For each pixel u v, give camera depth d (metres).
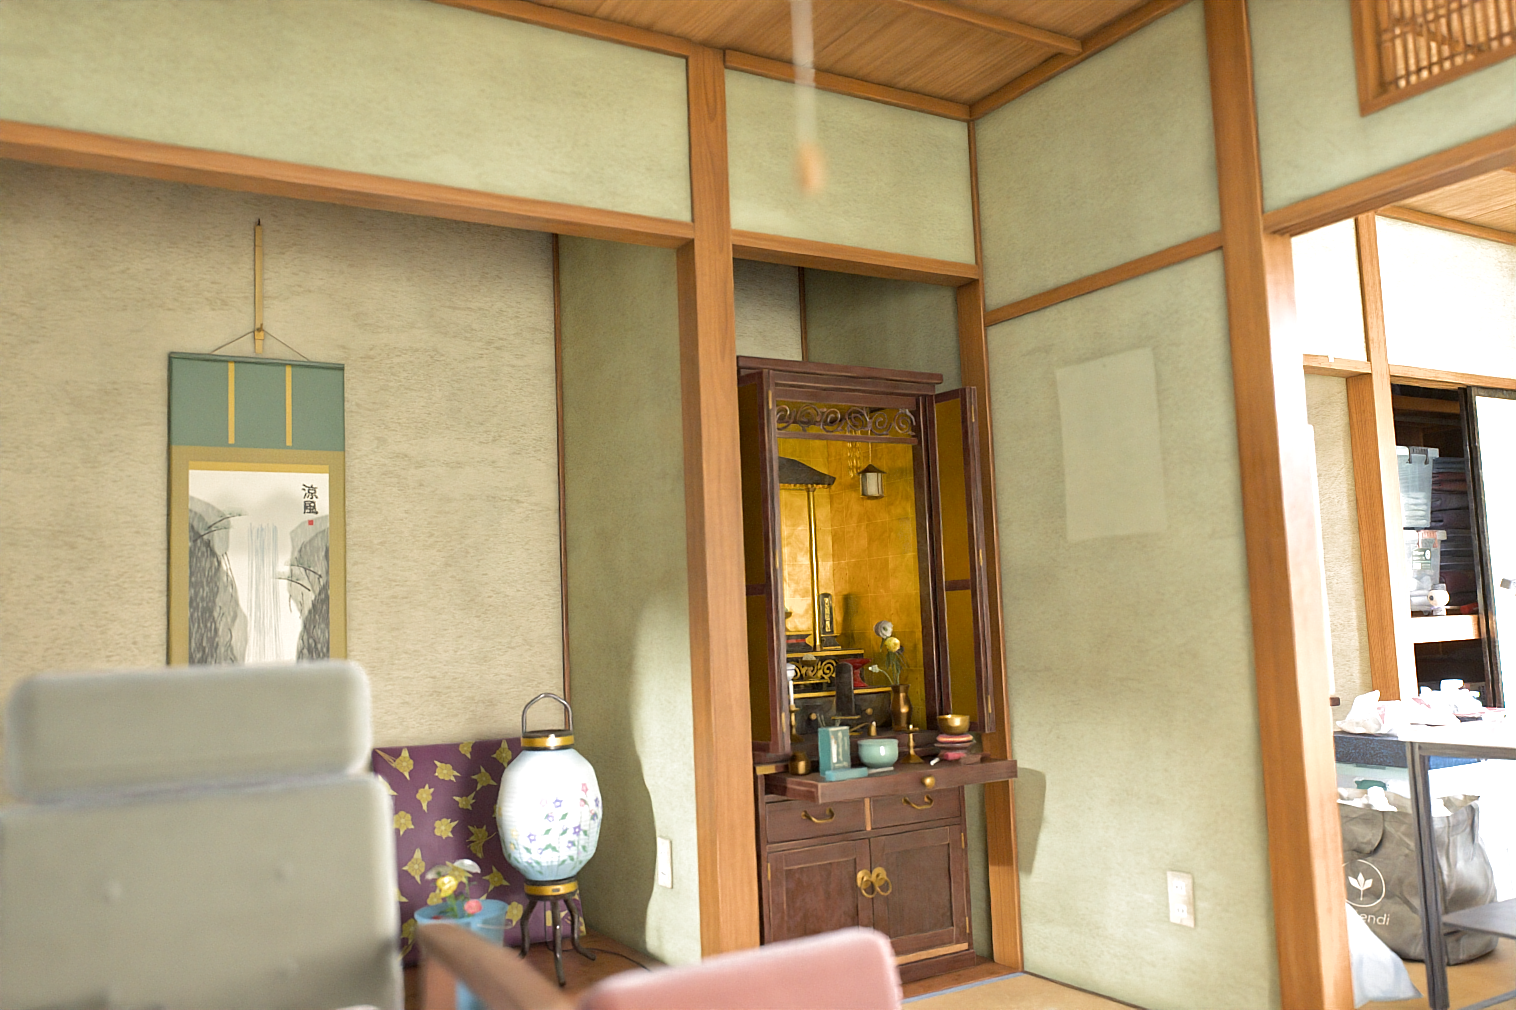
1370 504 4.770
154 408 3.478
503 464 3.988
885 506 3.964
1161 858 3.168
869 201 3.606
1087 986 3.381
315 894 1.747
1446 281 5.132
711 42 3.335
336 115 2.831
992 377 3.744
